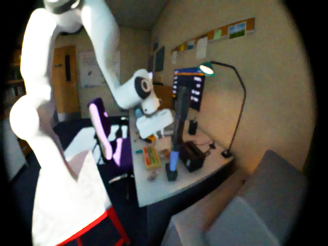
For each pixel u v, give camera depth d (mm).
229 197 341
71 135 1760
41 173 278
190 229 251
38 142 158
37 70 130
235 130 519
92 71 2330
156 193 343
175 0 1084
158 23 1885
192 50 935
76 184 323
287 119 234
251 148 445
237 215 125
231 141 550
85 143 1637
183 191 391
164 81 1777
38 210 151
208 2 582
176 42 1236
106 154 678
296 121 187
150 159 442
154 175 393
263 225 72
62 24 148
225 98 630
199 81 708
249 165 451
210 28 648
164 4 1403
